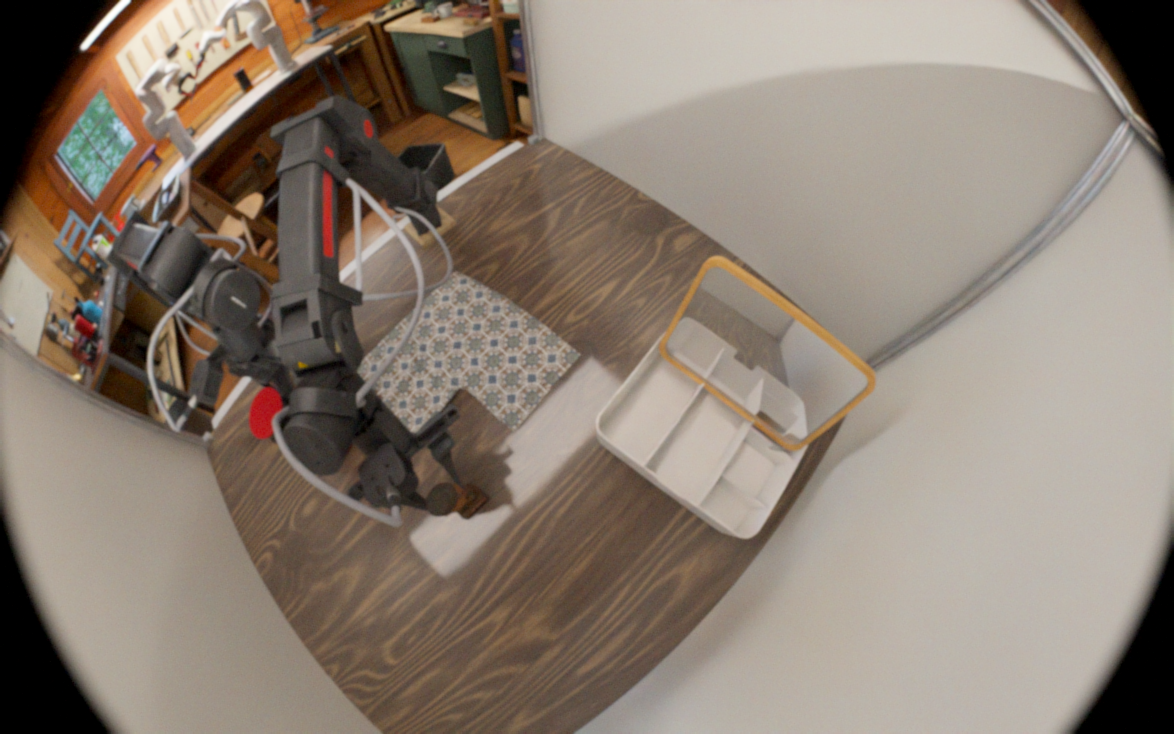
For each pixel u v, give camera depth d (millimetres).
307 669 353
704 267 426
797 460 468
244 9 593
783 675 225
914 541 217
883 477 335
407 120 2182
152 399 1097
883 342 526
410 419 556
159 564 218
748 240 626
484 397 573
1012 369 197
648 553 492
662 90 498
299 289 259
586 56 529
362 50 1544
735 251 672
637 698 372
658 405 567
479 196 736
